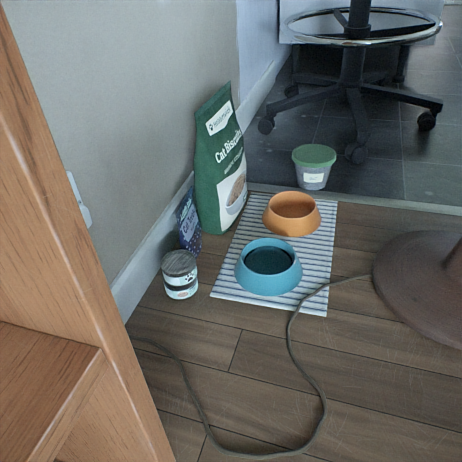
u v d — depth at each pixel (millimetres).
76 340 204
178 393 594
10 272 180
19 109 126
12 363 195
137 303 738
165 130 773
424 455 507
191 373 619
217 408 572
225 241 864
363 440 526
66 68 490
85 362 193
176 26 756
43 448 167
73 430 309
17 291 189
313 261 796
